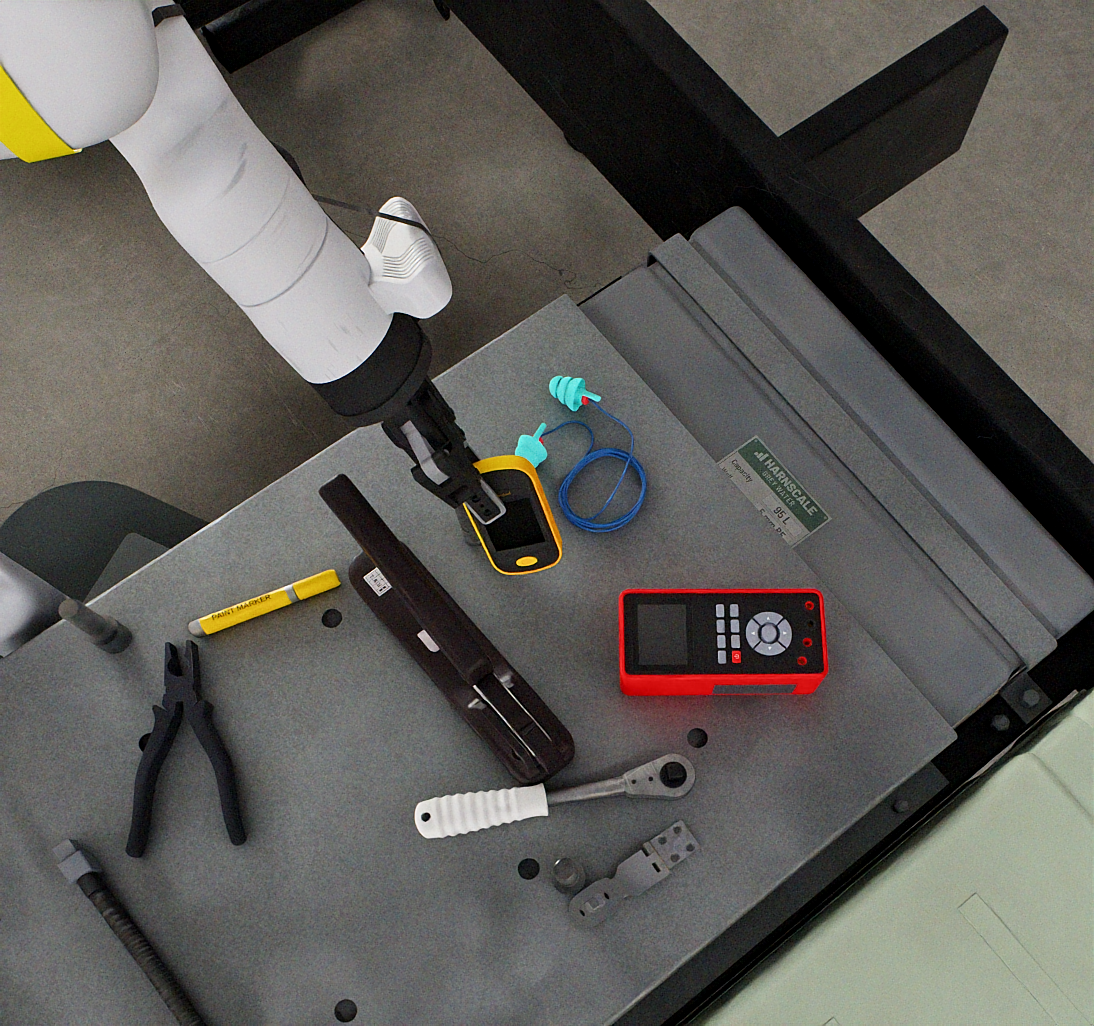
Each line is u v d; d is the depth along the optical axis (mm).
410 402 511
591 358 832
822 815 752
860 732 769
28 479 1382
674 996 794
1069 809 772
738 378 843
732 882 737
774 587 793
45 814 721
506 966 714
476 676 688
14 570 783
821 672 732
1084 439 1497
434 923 718
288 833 727
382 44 1580
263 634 761
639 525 799
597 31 924
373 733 748
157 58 343
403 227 461
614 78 950
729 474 821
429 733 750
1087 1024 733
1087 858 763
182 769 734
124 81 335
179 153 390
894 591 805
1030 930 748
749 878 738
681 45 889
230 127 389
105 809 724
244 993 700
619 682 768
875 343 884
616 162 1046
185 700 731
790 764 760
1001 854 760
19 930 701
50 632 752
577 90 1018
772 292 864
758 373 849
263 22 1434
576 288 1502
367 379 483
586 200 1538
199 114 390
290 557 777
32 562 1045
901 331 845
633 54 902
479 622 773
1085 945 748
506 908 723
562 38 979
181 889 714
